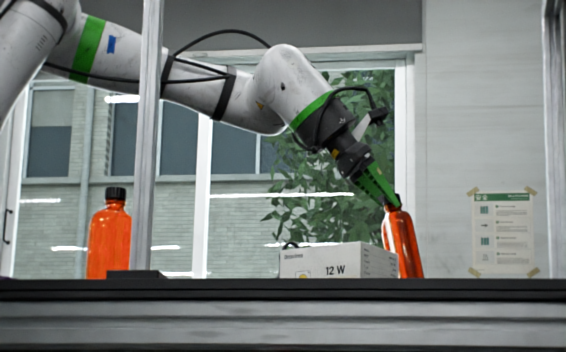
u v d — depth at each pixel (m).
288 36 4.519
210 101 2.213
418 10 4.464
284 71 2.107
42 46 1.976
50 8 1.977
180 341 1.316
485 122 4.330
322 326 1.309
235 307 1.317
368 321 1.304
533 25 4.397
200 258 4.442
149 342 1.321
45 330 1.341
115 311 1.335
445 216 4.264
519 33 4.397
